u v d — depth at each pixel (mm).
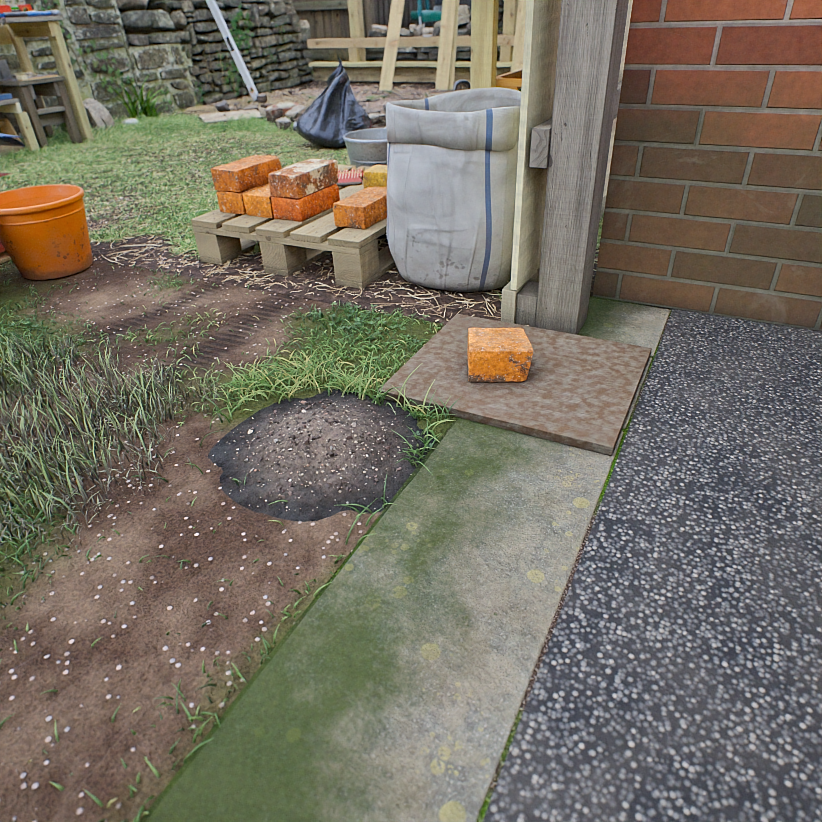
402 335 1418
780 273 1357
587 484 975
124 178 2945
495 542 877
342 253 1645
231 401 1223
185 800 600
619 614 766
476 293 1629
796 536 865
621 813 579
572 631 748
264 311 1584
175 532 916
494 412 1120
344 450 1026
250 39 5628
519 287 1427
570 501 943
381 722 662
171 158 3323
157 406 1204
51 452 1096
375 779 613
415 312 1542
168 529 922
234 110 4858
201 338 1465
